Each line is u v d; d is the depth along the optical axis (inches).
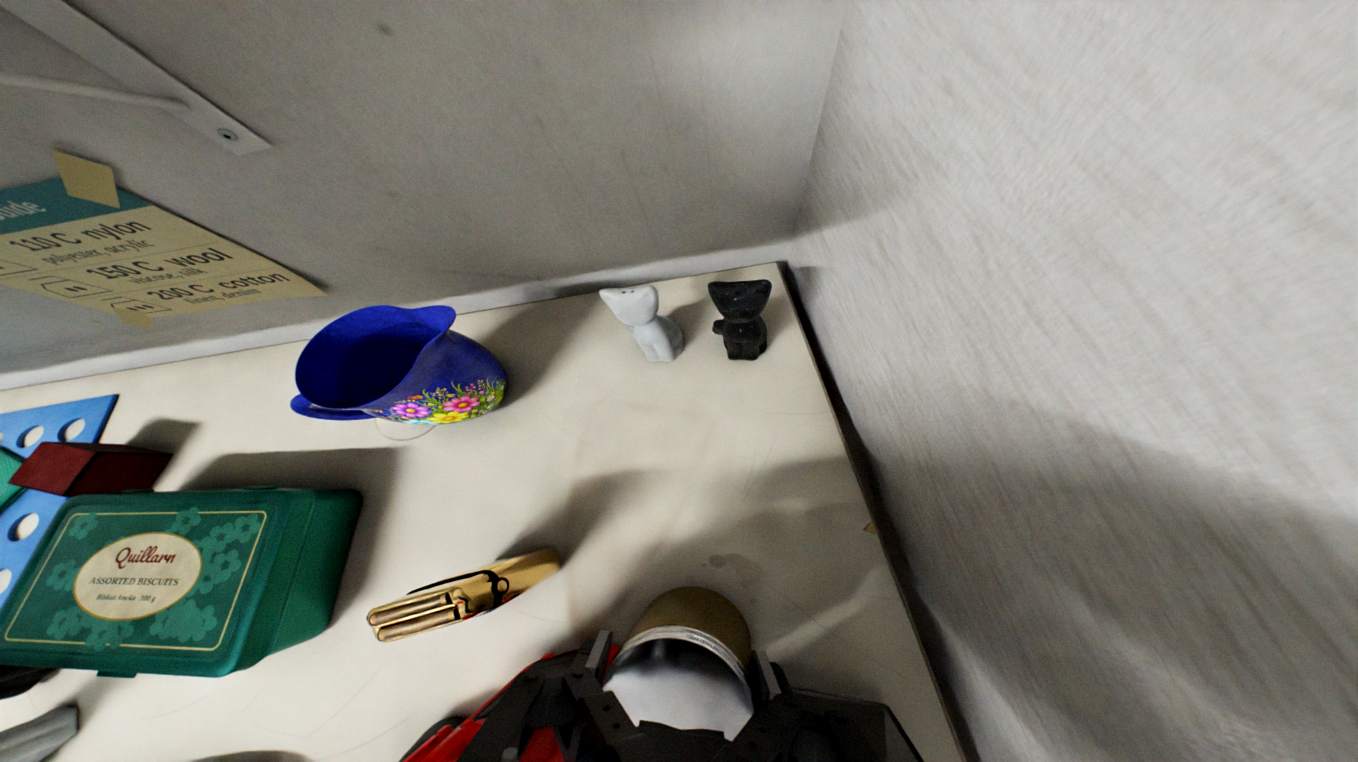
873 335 9.27
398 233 11.57
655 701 6.96
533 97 8.04
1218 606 3.50
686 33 7.18
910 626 9.55
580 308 15.08
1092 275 3.88
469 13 6.54
